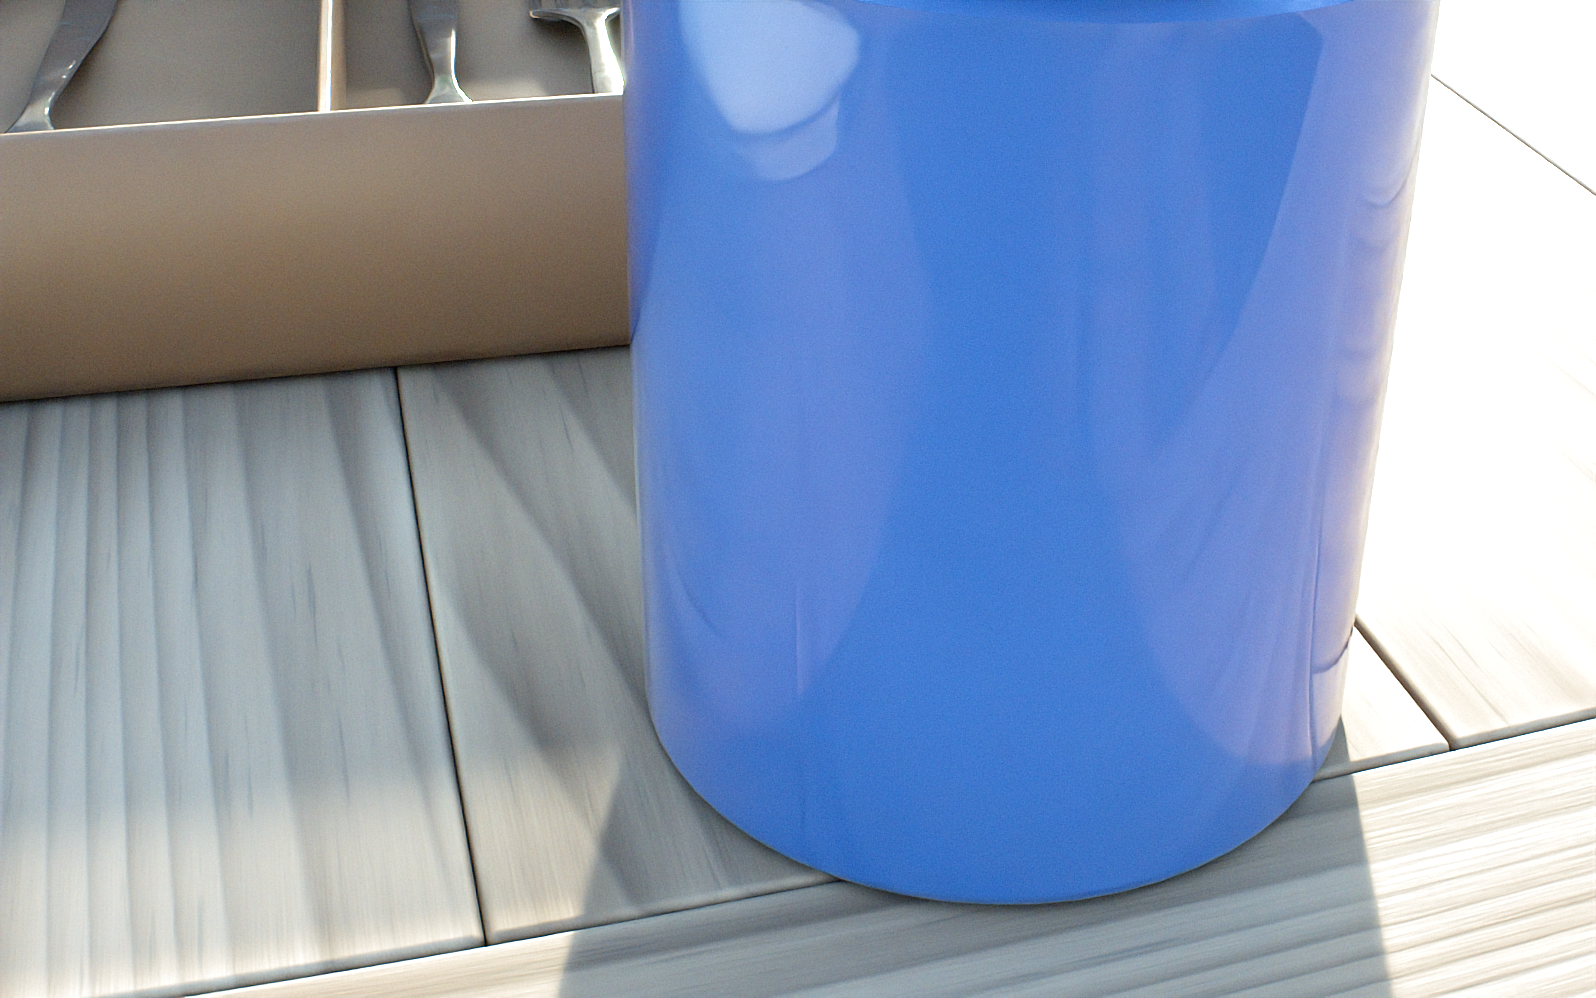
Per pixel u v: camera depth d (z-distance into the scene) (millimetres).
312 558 303
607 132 348
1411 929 252
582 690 281
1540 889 260
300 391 346
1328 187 224
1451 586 323
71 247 323
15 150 313
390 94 460
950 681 233
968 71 203
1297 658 255
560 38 500
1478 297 418
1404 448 361
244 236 333
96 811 248
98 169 319
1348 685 297
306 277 339
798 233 216
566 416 347
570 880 247
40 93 417
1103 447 223
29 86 448
